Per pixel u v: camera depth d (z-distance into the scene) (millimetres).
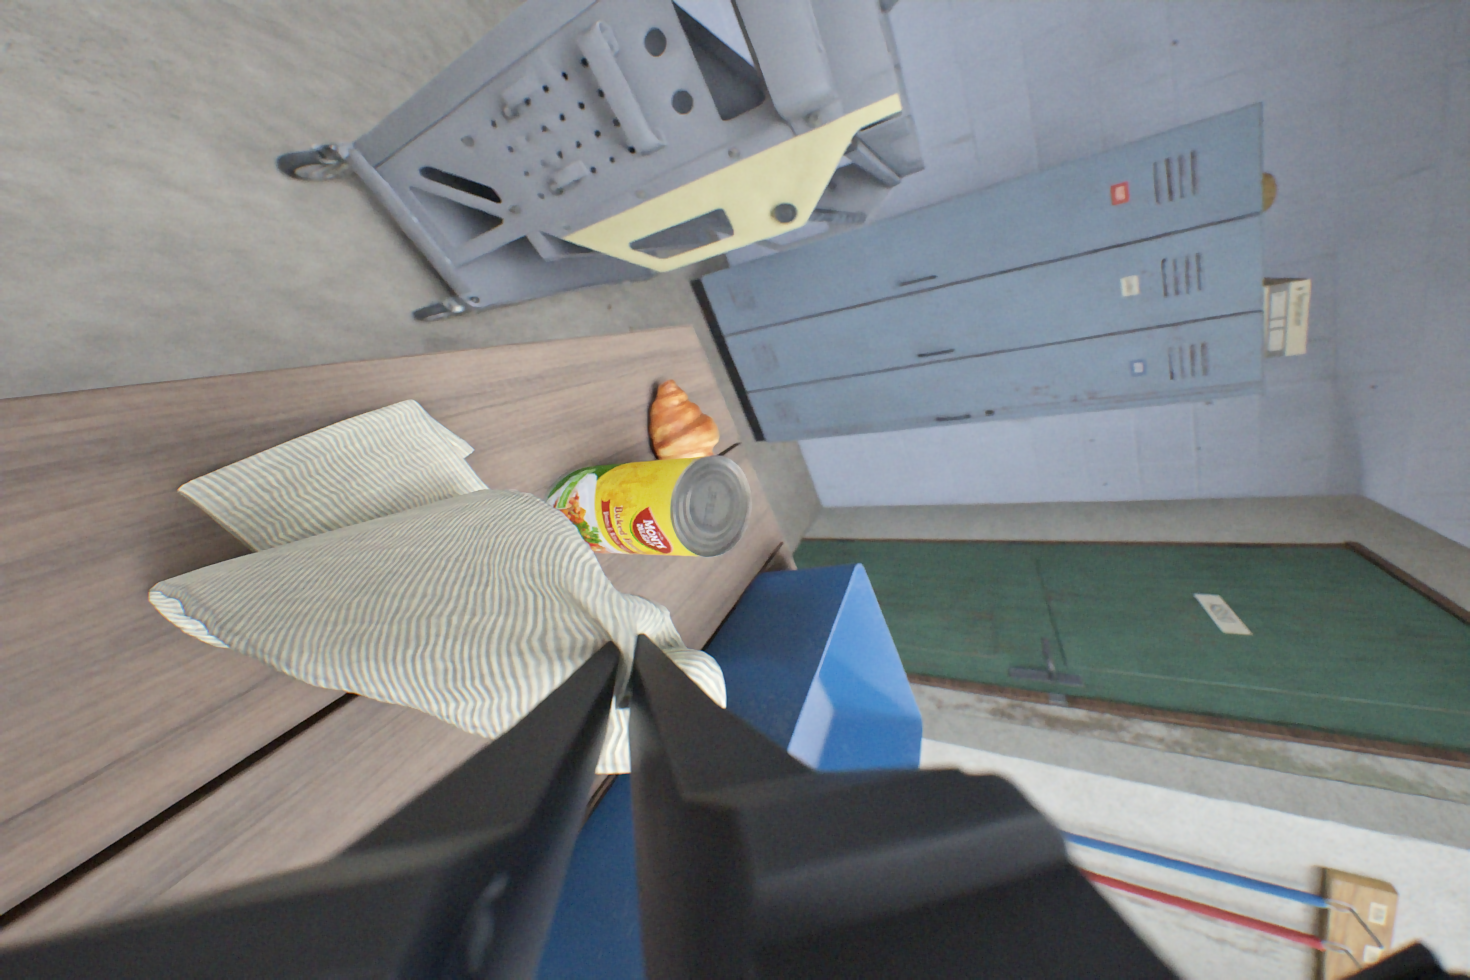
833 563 2028
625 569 304
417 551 125
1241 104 1387
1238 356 1277
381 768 177
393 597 111
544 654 97
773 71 493
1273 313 1334
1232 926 1006
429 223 840
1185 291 1257
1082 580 1564
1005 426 2085
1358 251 1432
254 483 154
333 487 174
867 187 1113
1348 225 1415
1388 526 1507
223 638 108
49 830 118
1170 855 980
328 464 173
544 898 54
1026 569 1693
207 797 141
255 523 155
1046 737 1059
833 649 486
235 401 162
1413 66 1241
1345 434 1644
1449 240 1353
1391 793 824
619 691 86
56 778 120
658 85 583
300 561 130
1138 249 1255
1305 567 1404
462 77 648
